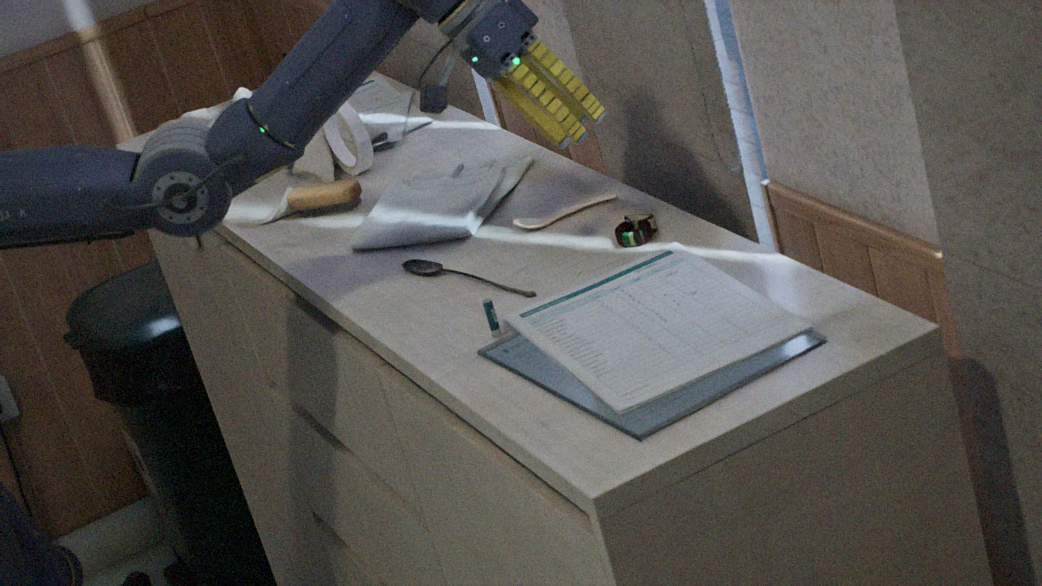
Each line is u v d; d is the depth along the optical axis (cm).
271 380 287.8
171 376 356.0
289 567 329.8
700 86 226.3
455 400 207.7
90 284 390.3
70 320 369.1
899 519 198.4
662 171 248.8
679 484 186.0
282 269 251.2
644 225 228.9
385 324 227.9
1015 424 200.2
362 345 237.0
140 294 363.5
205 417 363.5
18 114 376.0
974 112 184.8
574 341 209.7
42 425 393.6
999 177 185.5
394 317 229.0
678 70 234.0
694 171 240.8
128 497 405.2
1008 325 194.0
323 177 272.6
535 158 262.3
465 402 205.6
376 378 232.3
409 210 254.3
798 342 197.6
